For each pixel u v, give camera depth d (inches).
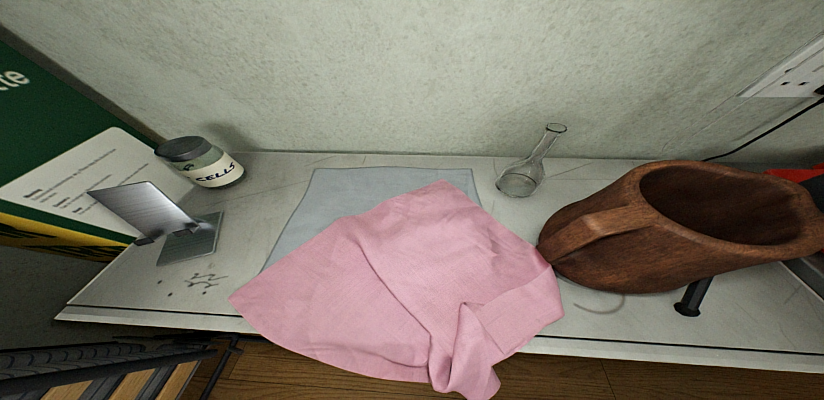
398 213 13.51
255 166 17.66
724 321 9.63
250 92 14.53
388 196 15.09
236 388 30.18
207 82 14.05
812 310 9.84
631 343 9.22
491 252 11.43
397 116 15.59
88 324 22.81
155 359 17.02
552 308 9.43
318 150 19.35
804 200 5.98
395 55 11.96
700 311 9.91
